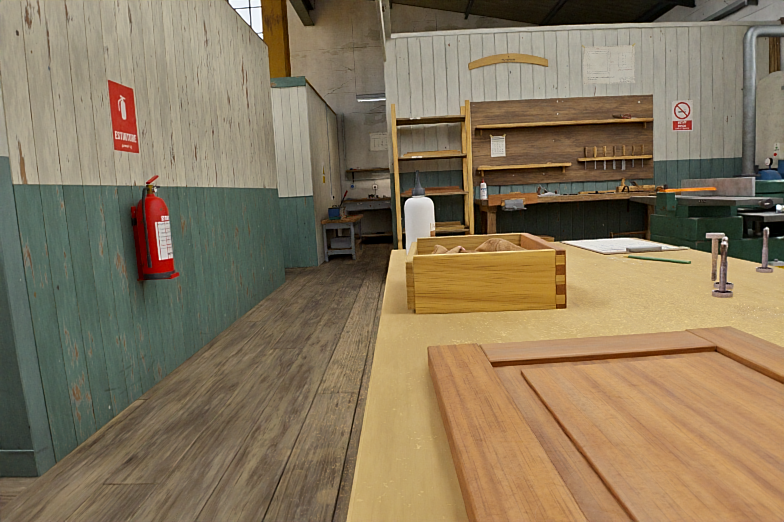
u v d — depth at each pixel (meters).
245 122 4.753
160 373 2.873
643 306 0.751
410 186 5.896
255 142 5.062
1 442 1.839
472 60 5.699
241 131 4.619
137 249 2.687
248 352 3.335
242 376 2.883
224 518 1.578
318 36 9.985
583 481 0.292
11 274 1.782
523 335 0.642
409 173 5.877
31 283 1.883
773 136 5.133
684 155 5.799
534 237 0.948
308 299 4.962
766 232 0.946
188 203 3.387
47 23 2.016
